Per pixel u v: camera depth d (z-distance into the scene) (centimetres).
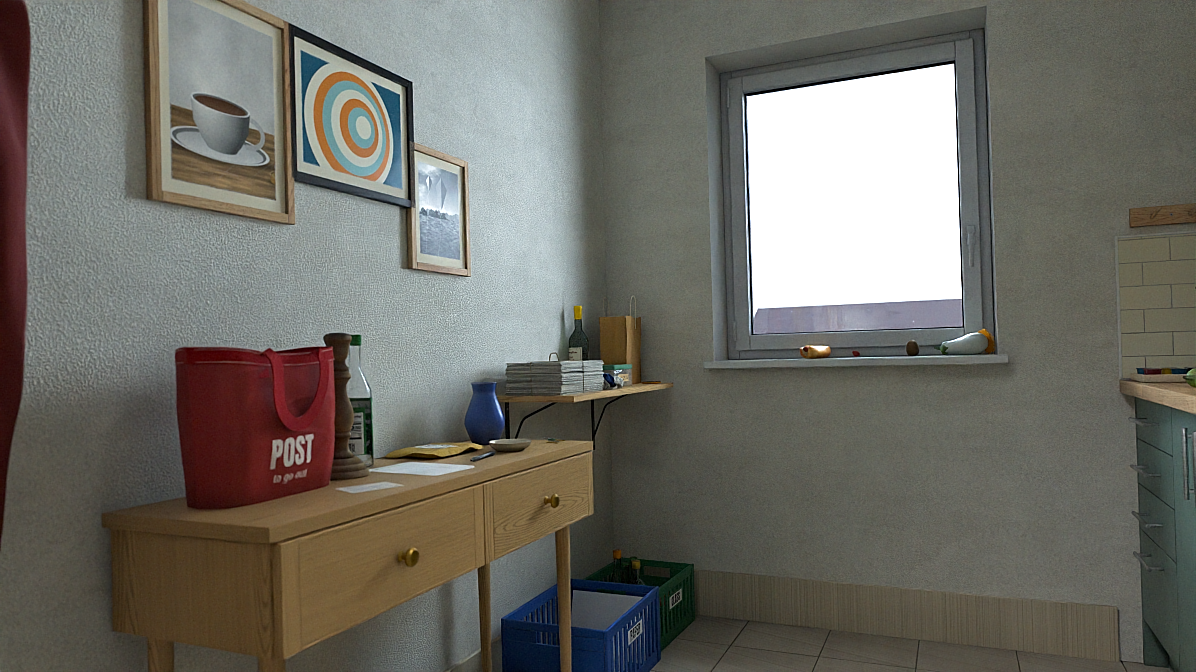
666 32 321.9
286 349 172.5
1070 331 264.3
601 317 303.4
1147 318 254.7
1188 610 202.8
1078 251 263.3
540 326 278.7
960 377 277.9
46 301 127.0
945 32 297.1
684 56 318.8
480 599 227.6
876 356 308.8
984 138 293.1
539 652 236.3
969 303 293.3
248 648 120.9
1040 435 267.9
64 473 128.8
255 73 165.7
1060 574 265.6
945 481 279.9
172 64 148.0
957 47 294.7
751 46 307.7
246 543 121.0
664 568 321.2
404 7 213.7
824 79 316.3
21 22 111.9
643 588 271.3
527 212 272.5
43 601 125.2
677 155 320.1
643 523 326.4
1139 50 256.2
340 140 188.3
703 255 315.8
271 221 168.8
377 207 201.3
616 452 331.2
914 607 282.9
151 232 144.1
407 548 145.5
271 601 119.0
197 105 152.6
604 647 228.6
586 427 310.8
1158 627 234.7
